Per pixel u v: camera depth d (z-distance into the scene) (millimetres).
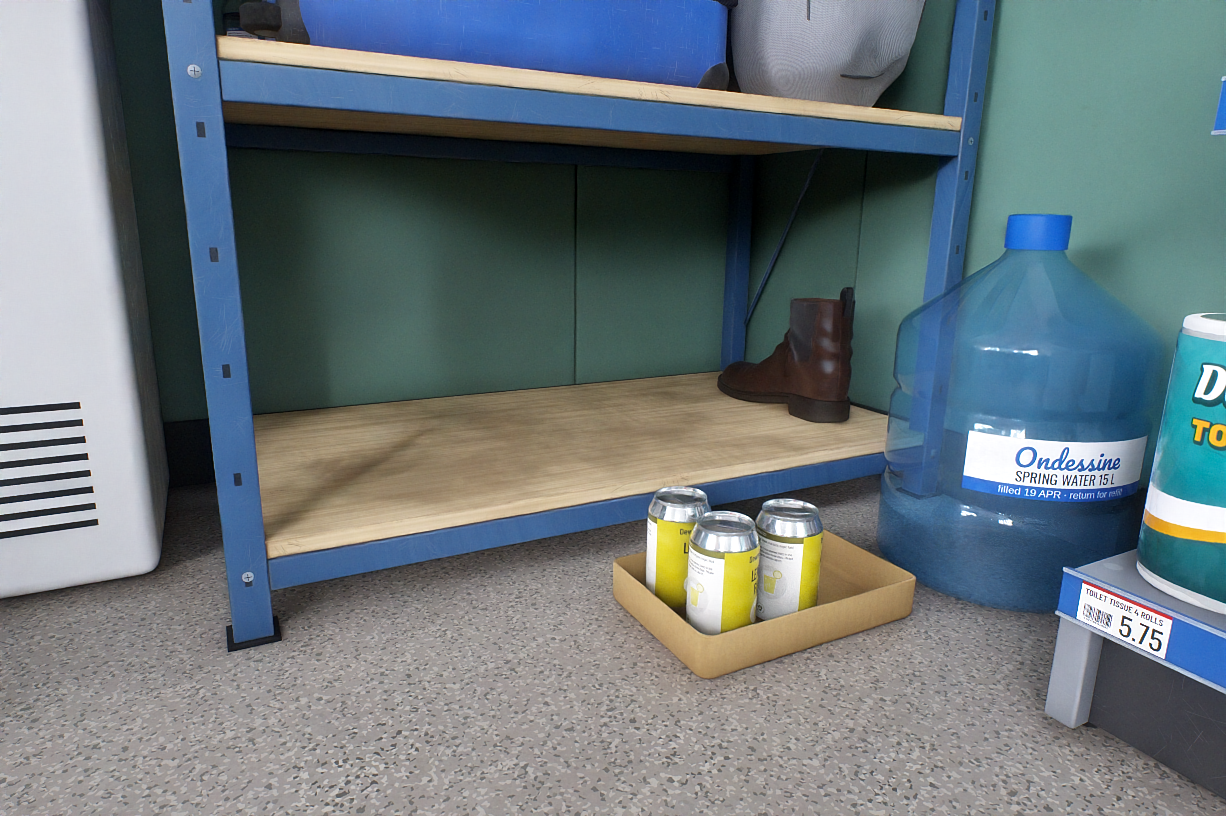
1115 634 560
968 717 637
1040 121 980
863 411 1247
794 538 723
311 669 689
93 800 532
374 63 671
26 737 594
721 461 977
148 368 949
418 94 692
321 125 1074
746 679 684
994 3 995
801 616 716
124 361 780
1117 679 590
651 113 803
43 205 719
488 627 764
